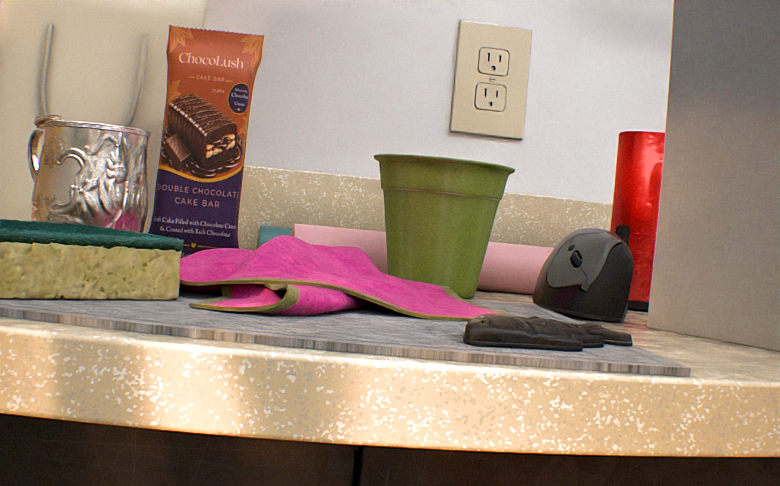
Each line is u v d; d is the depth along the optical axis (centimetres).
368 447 42.8
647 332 61.0
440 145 98.0
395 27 96.8
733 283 58.5
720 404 41.2
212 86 71.0
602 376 40.3
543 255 86.3
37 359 36.5
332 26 95.8
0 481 40.2
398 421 38.9
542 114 99.6
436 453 43.3
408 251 73.6
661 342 55.4
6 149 72.6
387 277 64.9
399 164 73.0
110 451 41.0
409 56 97.1
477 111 97.9
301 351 39.1
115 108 74.7
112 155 59.2
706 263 60.4
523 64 98.5
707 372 43.5
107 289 45.8
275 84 95.1
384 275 65.2
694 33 62.3
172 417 37.4
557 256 70.2
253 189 93.3
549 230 98.2
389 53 96.8
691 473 45.4
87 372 36.8
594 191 100.8
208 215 71.2
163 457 41.4
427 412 39.1
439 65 97.7
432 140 97.8
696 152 61.7
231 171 71.4
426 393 39.0
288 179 93.9
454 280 73.5
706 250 60.5
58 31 73.1
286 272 53.3
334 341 40.2
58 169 58.6
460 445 39.4
